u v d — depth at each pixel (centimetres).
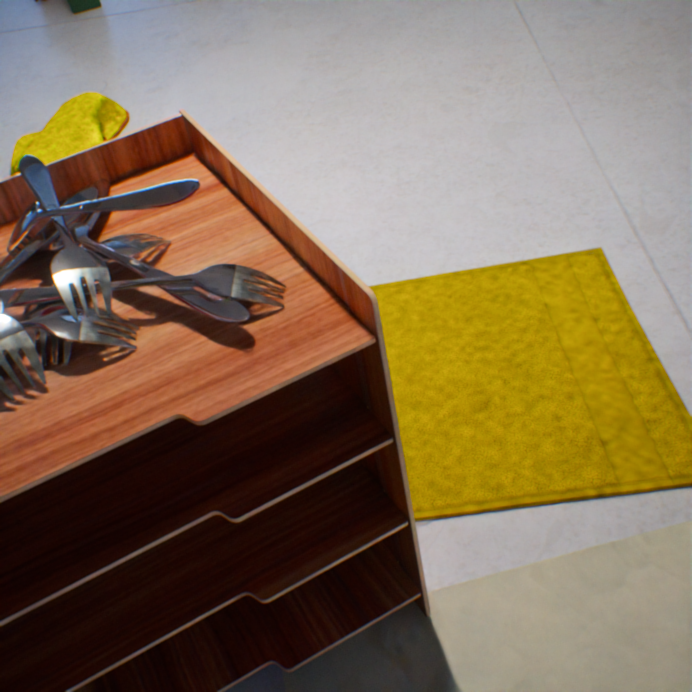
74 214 56.0
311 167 109.6
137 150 61.0
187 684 57.9
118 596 54.7
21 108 134.0
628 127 105.2
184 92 130.3
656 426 71.1
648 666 57.5
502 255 91.0
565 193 97.4
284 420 53.1
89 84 136.9
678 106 106.9
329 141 113.6
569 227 92.8
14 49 151.3
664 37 120.1
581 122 107.7
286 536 56.0
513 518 67.2
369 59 129.3
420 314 85.4
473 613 61.9
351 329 46.9
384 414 50.7
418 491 69.8
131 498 50.4
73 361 48.2
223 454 51.8
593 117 108.1
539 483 68.7
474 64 123.1
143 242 53.8
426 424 74.9
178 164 61.8
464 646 60.2
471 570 64.4
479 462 71.0
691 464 68.0
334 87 124.5
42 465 43.0
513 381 77.1
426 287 88.3
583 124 107.3
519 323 82.4
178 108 126.7
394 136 112.1
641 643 58.7
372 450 50.6
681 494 66.6
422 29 134.0
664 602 60.5
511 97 114.8
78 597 55.1
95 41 149.1
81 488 51.5
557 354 78.7
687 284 83.6
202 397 44.8
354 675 59.9
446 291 87.4
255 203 55.2
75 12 159.3
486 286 87.1
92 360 48.1
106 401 45.6
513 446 71.7
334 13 143.4
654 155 100.1
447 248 93.3
